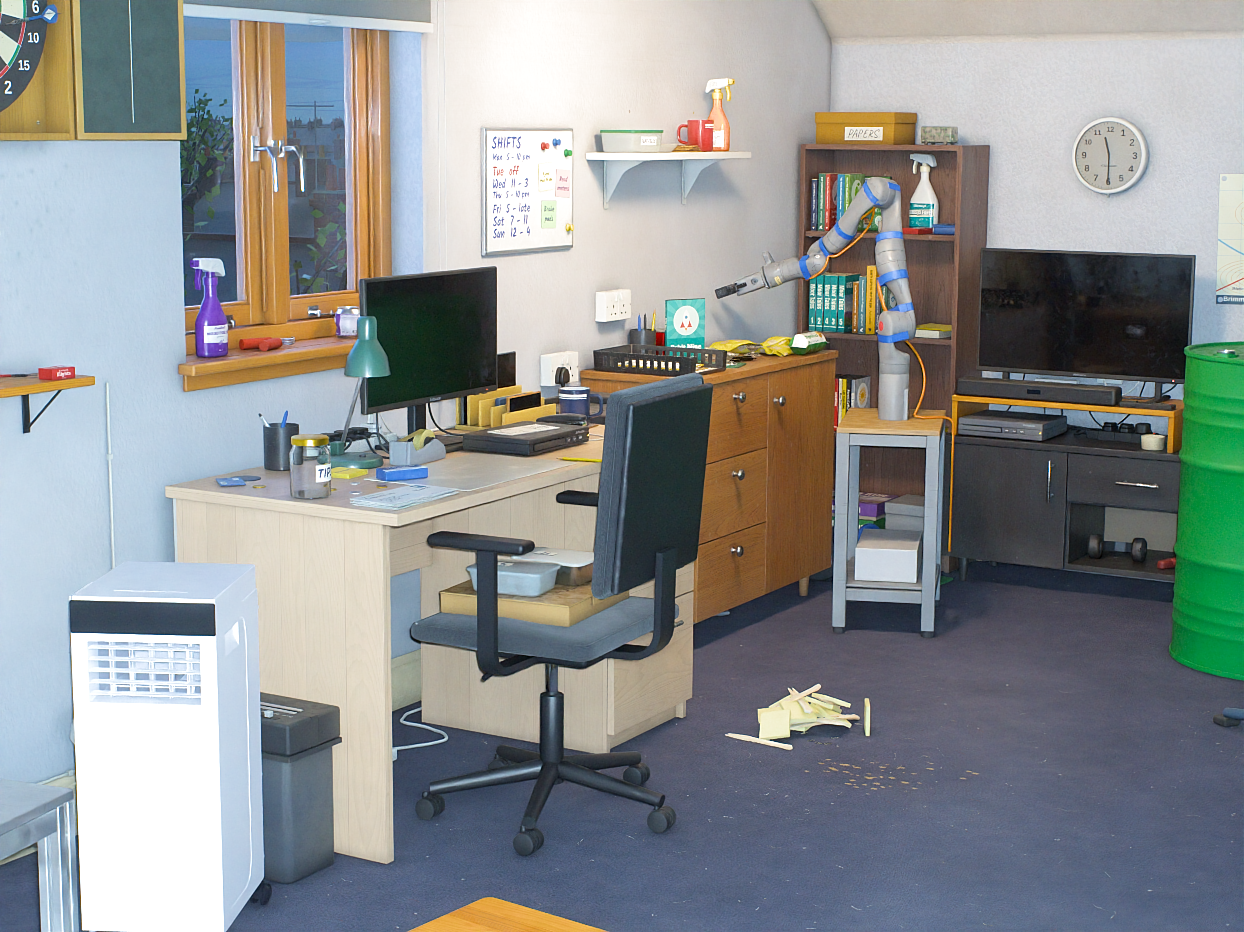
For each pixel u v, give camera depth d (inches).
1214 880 165.48
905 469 291.17
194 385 182.22
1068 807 183.13
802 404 254.39
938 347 286.14
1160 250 269.44
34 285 165.74
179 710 144.78
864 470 294.43
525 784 188.70
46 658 170.43
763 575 249.17
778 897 161.29
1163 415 256.33
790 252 283.52
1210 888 163.72
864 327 282.89
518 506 198.74
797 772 192.67
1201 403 226.98
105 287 172.52
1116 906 159.81
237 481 175.44
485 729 204.42
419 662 215.50
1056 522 264.74
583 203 236.23
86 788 146.29
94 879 147.35
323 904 159.32
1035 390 264.41
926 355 287.21
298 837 163.48
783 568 253.82
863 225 286.41
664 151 241.97
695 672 227.90
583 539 195.45
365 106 208.67
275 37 194.09
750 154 255.36
